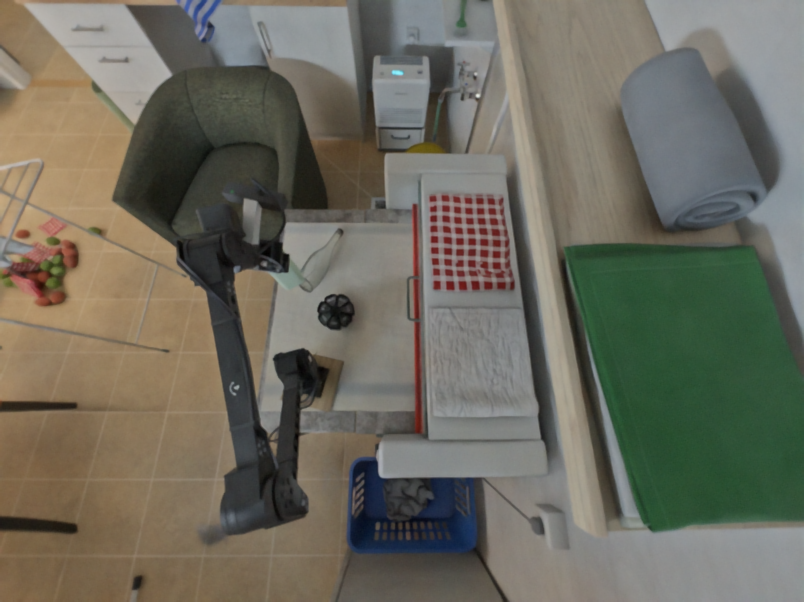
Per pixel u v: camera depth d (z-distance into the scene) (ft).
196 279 1.538
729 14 1.195
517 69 1.361
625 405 0.864
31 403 4.856
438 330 2.653
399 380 3.149
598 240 1.134
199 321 6.117
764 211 1.083
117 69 5.862
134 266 6.474
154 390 5.682
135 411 5.560
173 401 5.626
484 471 2.321
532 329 2.948
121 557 4.860
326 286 3.467
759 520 0.776
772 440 0.845
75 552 4.869
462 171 3.229
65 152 7.406
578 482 0.881
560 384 0.979
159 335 6.013
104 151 7.434
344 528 5.042
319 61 5.752
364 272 3.527
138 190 4.547
